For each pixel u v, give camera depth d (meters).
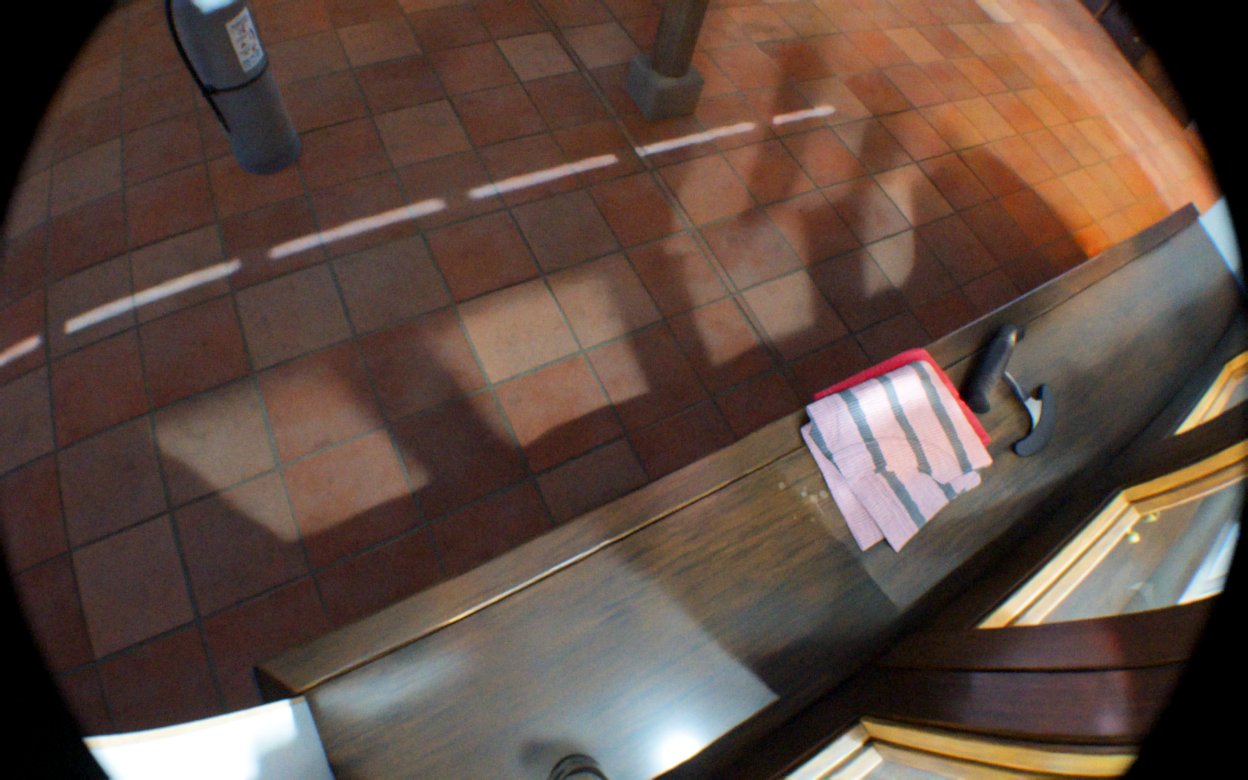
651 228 1.808
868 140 2.201
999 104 2.546
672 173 1.928
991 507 0.494
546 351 1.561
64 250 1.439
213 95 1.373
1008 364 0.570
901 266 1.930
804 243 1.893
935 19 2.808
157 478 1.247
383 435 1.389
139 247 1.487
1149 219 2.430
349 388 1.425
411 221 1.670
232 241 1.543
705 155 1.997
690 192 1.904
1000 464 0.516
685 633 0.408
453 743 0.354
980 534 0.481
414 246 1.634
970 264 2.002
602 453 1.465
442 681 0.369
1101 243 2.239
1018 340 0.573
